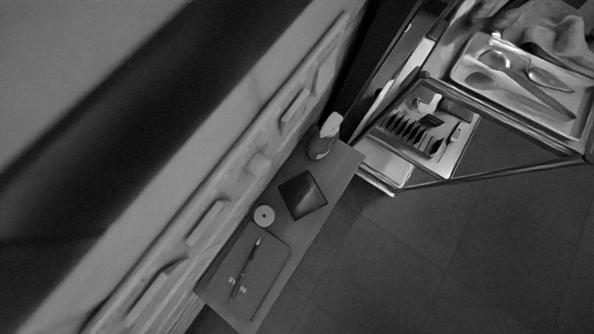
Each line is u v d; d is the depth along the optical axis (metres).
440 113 0.822
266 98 0.164
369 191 1.232
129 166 0.072
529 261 1.111
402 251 1.136
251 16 0.081
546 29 0.471
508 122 0.434
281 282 0.397
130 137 0.066
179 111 0.077
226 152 0.154
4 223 0.051
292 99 0.190
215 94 0.090
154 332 0.320
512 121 0.431
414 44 1.535
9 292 0.061
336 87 0.479
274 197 0.443
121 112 0.060
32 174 0.051
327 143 0.374
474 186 1.230
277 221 0.429
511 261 1.113
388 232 1.165
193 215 0.146
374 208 1.203
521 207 1.191
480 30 0.480
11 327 0.070
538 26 0.469
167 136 0.080
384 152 1.089
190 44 0.066
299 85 0.181
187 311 0.541
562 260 1.110
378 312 1.056
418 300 1.068
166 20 0.061
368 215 1.193
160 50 0.061
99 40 0.050
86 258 0.094
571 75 0.447
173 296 0.286
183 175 0.120
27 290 0.066
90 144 0.057
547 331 1.022
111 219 0.082
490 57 0.448
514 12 0.444
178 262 0.173
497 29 0.475
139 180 0.081
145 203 0.106
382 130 0.793
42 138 0.051
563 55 0.453
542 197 1.205
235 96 0.120
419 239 1.151
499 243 1.139
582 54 0.445
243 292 0.384
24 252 0.058
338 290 1.087
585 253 1.118
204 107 0.089
